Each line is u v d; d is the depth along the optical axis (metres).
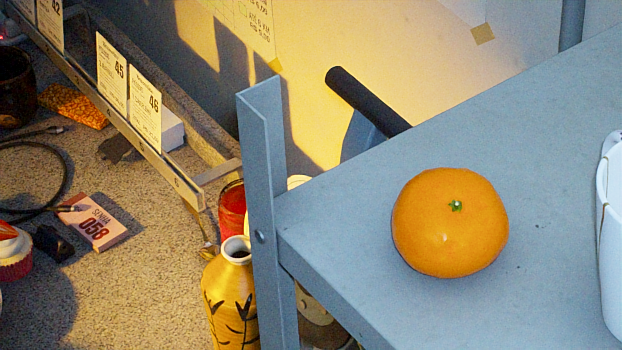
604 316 0.833
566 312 0.848
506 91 0.990
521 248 0.884
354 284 0.860
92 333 1.786
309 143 1.933
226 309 1.633
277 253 0.902
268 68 1.932
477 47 1.506
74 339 1.779
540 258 0.879
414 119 1.679
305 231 0.890
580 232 0.895
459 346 0.828
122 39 2.090
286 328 1.002
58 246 1.854
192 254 1.886
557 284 0.864
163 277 1.856
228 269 1.632
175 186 1.845
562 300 0.855
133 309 1.816
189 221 1.929
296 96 1.902
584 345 0.830
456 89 1.576
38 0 2.002
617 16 1.300
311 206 0.906
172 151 2.026
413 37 1.599
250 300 1.631
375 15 1.644
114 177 1.986
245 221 1.796
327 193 0.914
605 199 0.768
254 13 1.889
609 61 1.016
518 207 0.909
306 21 1.785
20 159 2.008
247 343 1.675
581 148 0.950
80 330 1.789
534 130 0.962
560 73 1.005
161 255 1.883
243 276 1.630
